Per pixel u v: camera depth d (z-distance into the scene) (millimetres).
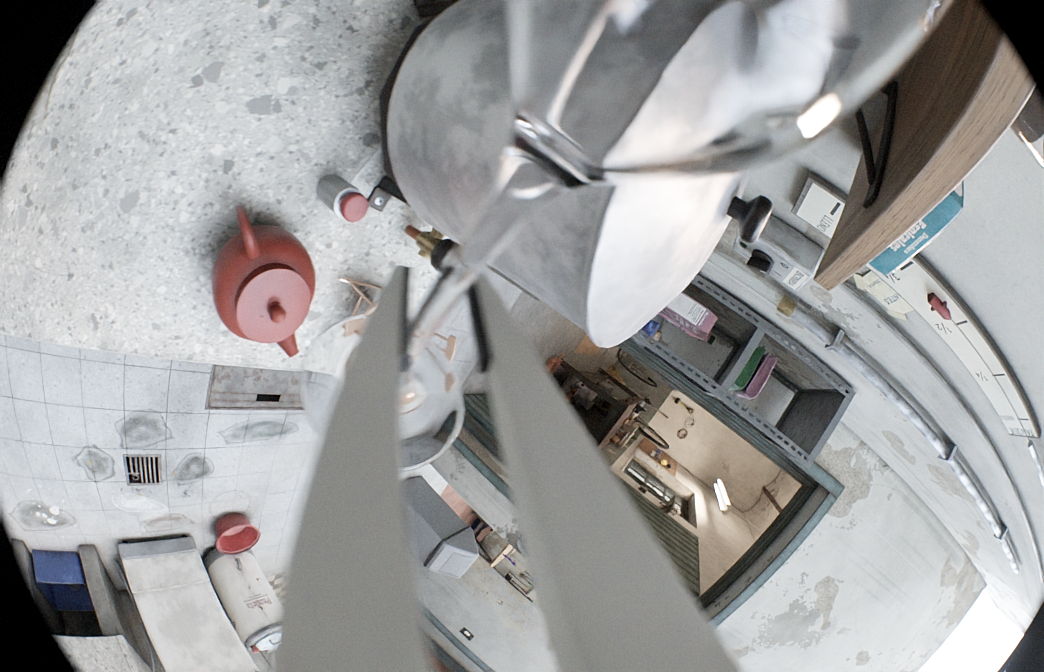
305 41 153
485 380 2704
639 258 147
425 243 340
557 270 159
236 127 158
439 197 190
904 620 821
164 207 141
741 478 5146
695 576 1883
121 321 140
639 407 4046
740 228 179
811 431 1035
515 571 6558
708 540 3066
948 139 51
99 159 65
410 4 188
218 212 186
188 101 110
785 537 1404
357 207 236
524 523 53
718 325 1593
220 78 120
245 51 121
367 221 318
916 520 985
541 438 58
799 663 1112
